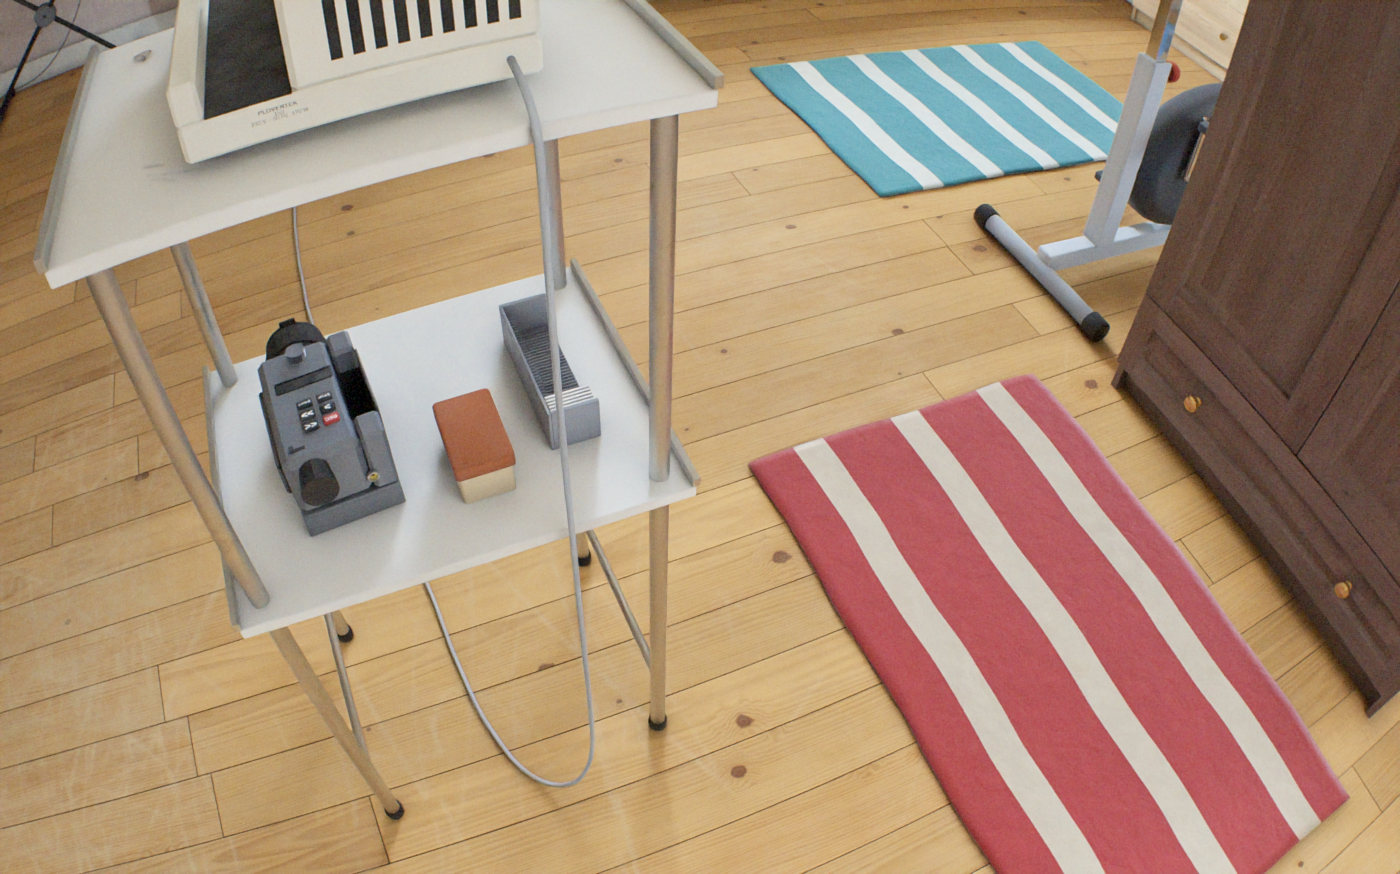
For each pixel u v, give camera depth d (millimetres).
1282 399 1542
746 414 1942
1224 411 1707
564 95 663
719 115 2715
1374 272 1257
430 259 2245
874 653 1587
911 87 2890
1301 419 1507
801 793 1435
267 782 1396
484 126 633
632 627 1431
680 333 2091
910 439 1899
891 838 1384
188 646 1546
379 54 598
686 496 1030
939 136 2689
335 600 917
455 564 953
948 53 3080
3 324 2104
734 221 2365
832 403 1969
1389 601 1379
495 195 2422
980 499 1811
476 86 673
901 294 2205
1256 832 1346
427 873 1323
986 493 1820
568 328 1178
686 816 1406
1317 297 1395
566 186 2451
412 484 1015
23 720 1411
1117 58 3241
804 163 2557
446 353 1145
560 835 1378
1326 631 1595
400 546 962
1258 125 1398
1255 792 1398
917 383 2016
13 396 1932
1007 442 1907
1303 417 1501
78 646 1523
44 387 1953
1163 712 1510
